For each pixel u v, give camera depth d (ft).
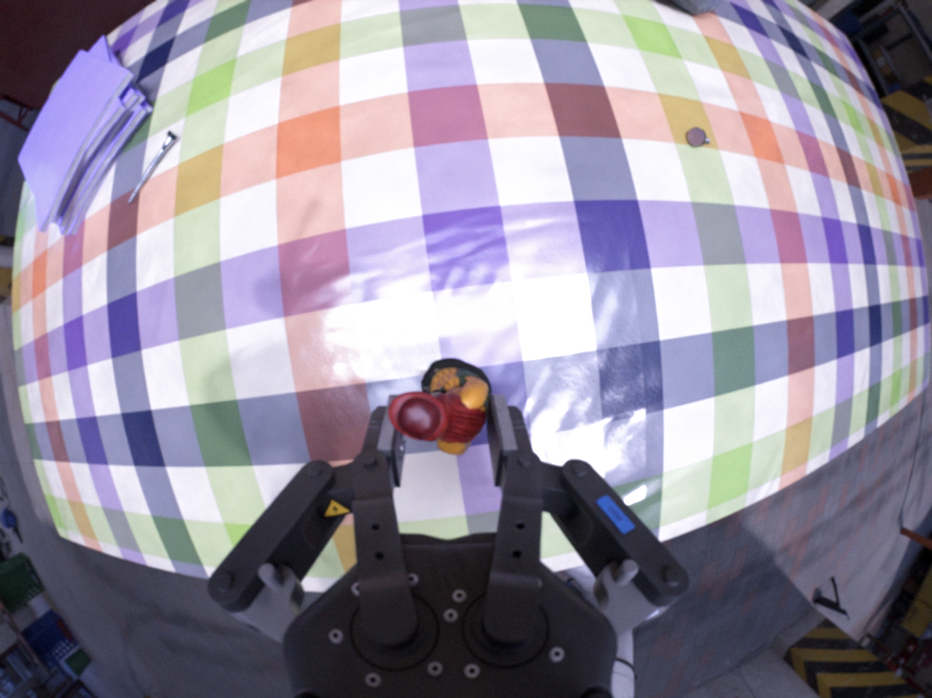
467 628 0.210
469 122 0.708
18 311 0.673
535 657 0.187
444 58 0.690
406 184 0.716
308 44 0.669
